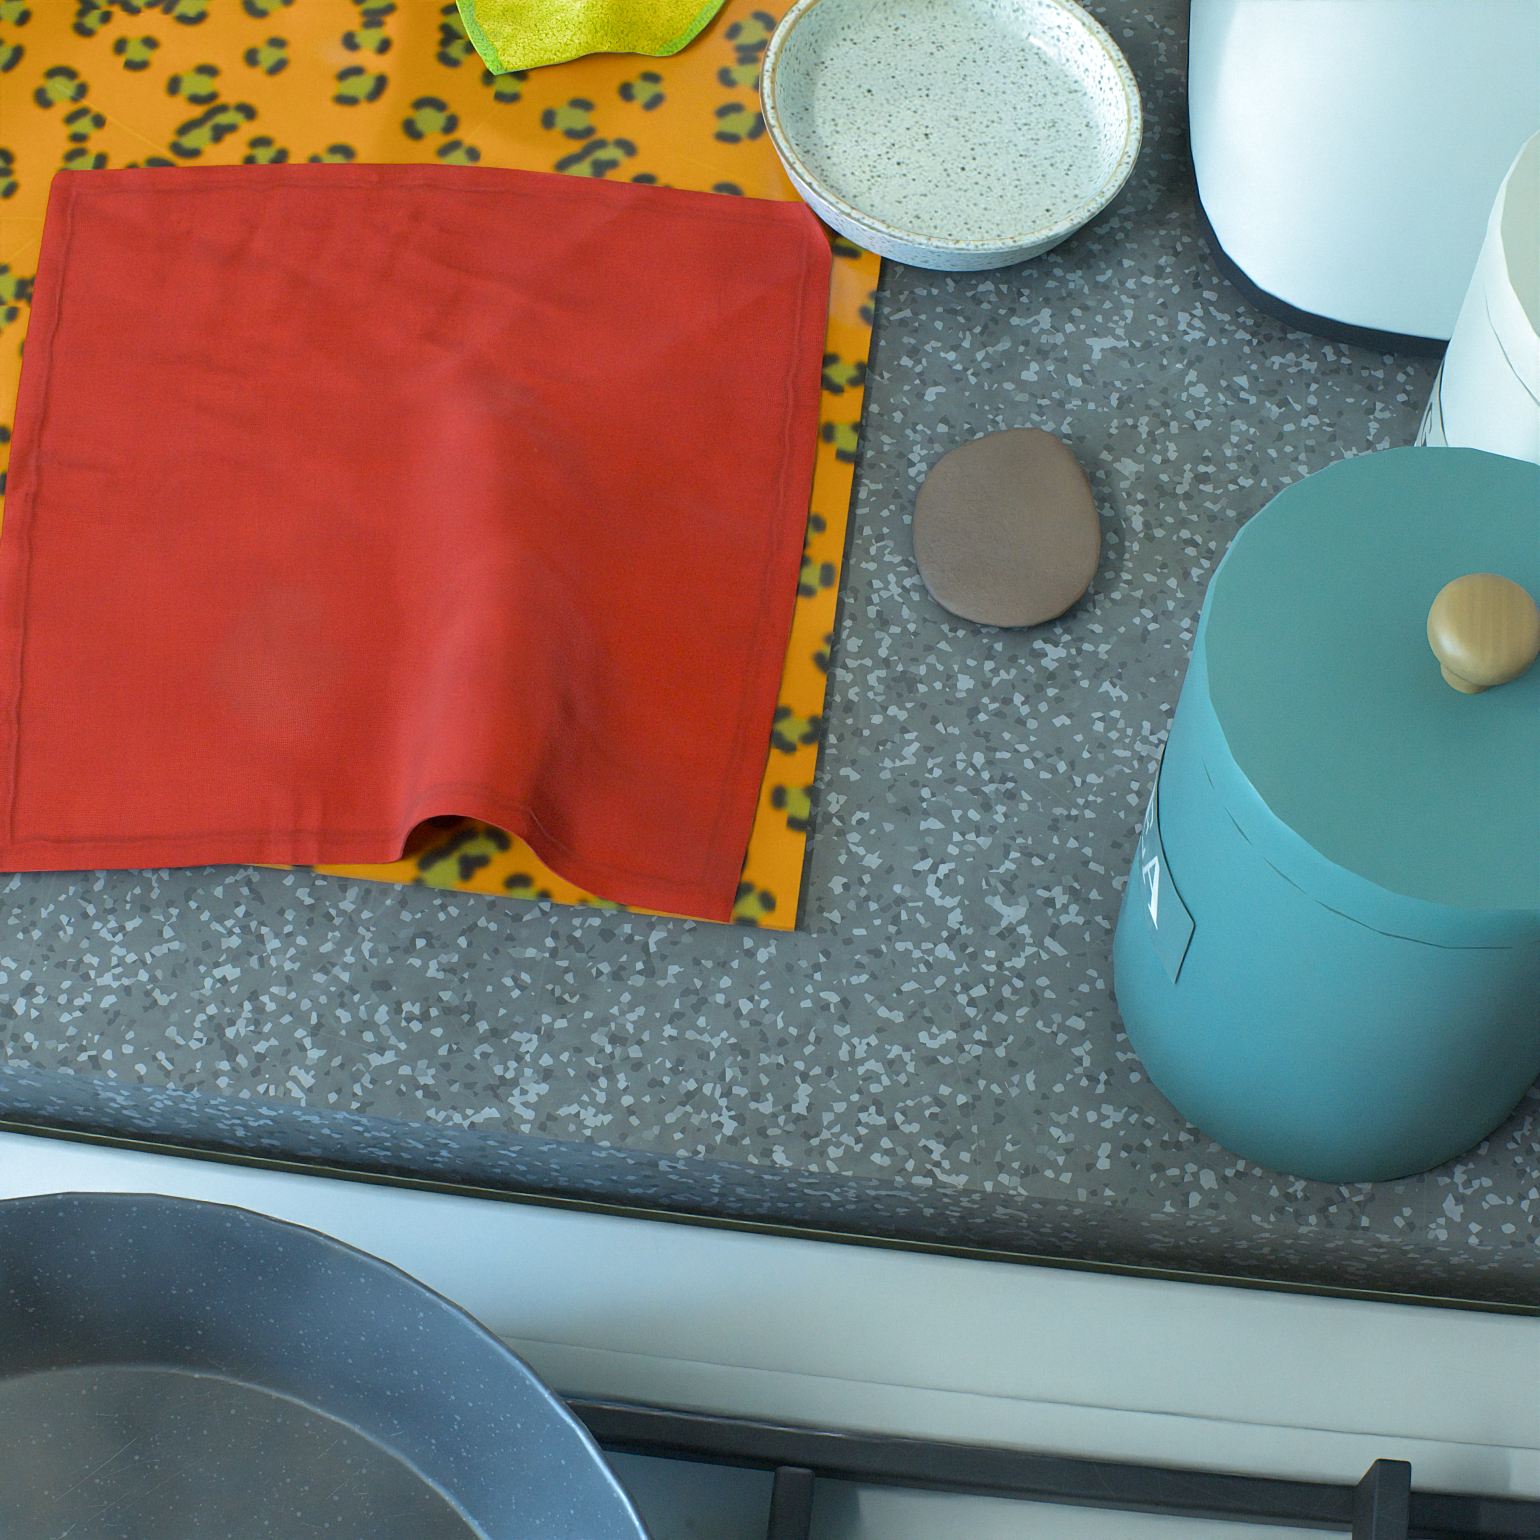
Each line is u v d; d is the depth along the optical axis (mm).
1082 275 823
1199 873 636
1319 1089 663
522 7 852
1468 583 592
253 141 833
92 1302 647
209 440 786
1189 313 818
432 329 804
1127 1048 721
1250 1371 712
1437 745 599
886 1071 717
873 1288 719
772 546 776
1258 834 598
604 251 817
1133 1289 720
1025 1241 730
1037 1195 704
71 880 733
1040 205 823
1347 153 745
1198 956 655
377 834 737
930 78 840
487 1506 638
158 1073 711
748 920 731
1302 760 596
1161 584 779
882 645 769
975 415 801
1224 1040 669
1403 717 601
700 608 768
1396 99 725
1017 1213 715
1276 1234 709
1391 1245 708
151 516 775
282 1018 719
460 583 755
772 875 736
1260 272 798
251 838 733
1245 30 754
